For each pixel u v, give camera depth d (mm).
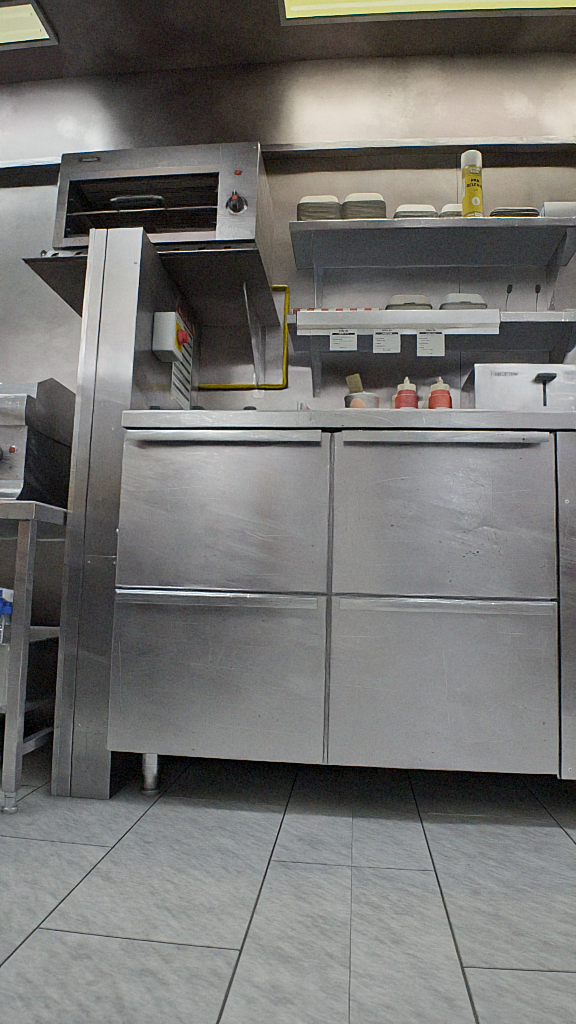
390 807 1449
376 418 1425
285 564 1411
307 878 1079
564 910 972
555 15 2090
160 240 1852
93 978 772
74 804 1399
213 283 1914
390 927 921
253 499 1437
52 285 1945
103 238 1612
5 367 2312
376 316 1900
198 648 1407
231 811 1397
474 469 1395
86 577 1505
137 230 1607
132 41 2265
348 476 1421
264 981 782
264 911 961
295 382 2191
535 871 1116
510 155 2217
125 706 1408
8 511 1381
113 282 1596
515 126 2224
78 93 2426
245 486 1442
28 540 1389
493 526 1375
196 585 1425
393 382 2156
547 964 824
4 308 2343
